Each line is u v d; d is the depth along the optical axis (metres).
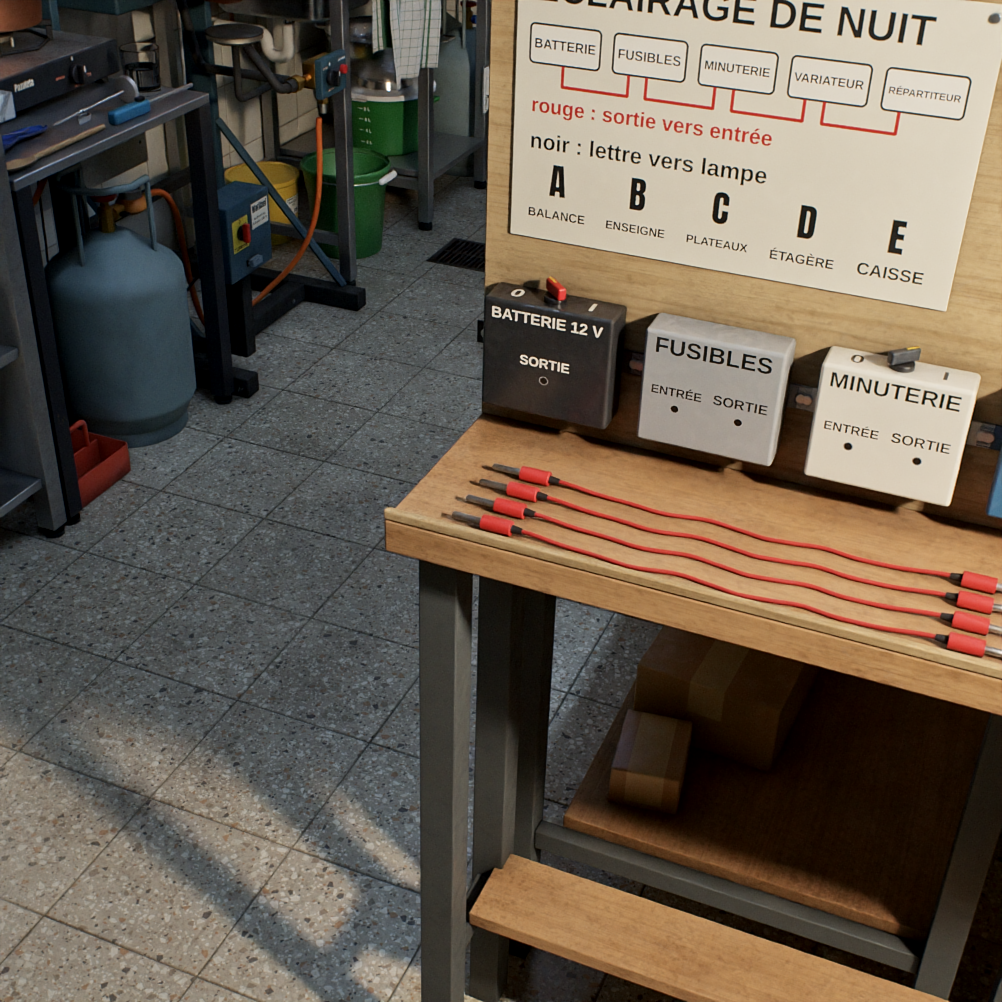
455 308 3.683
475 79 4.310
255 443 3.041
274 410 3.173
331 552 2.687
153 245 2.882
